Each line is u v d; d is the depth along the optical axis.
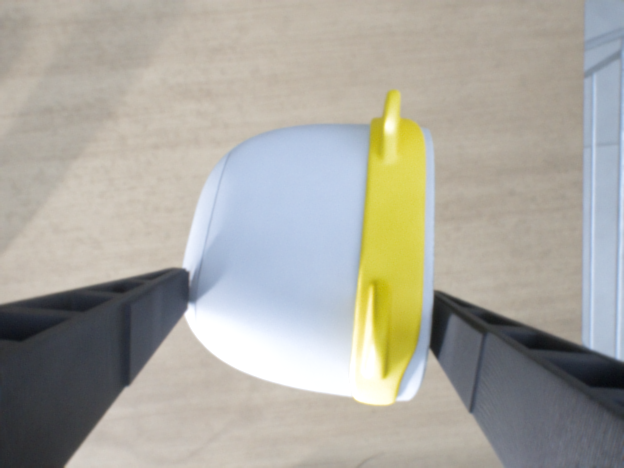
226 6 0.218
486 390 0.068
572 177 0.241
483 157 0.237
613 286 1.171
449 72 0.229
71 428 0.053
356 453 0.262
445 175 0.237
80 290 0.070
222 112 0.226
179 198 0.232
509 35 0.227
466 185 0.239
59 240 0.233
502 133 0.235
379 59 0.226
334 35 0.223
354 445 0.261
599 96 1.086
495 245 0.245
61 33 0.216
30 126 0.223
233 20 0.219
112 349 0.064
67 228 0.232
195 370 0.249
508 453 0.060
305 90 0.227
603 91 1.085
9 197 0.228
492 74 0.230
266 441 0.258
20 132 0.223
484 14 0.225
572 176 0.241
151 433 0.254
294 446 0.259
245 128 0.228
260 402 0.254
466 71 0.229
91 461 0.255
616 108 1.093
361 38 0.224
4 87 0.219
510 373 0.061
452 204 0.240
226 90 0.225
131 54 0.219
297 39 0.222
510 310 0.252
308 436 0.259
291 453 0.260
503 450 0.061
